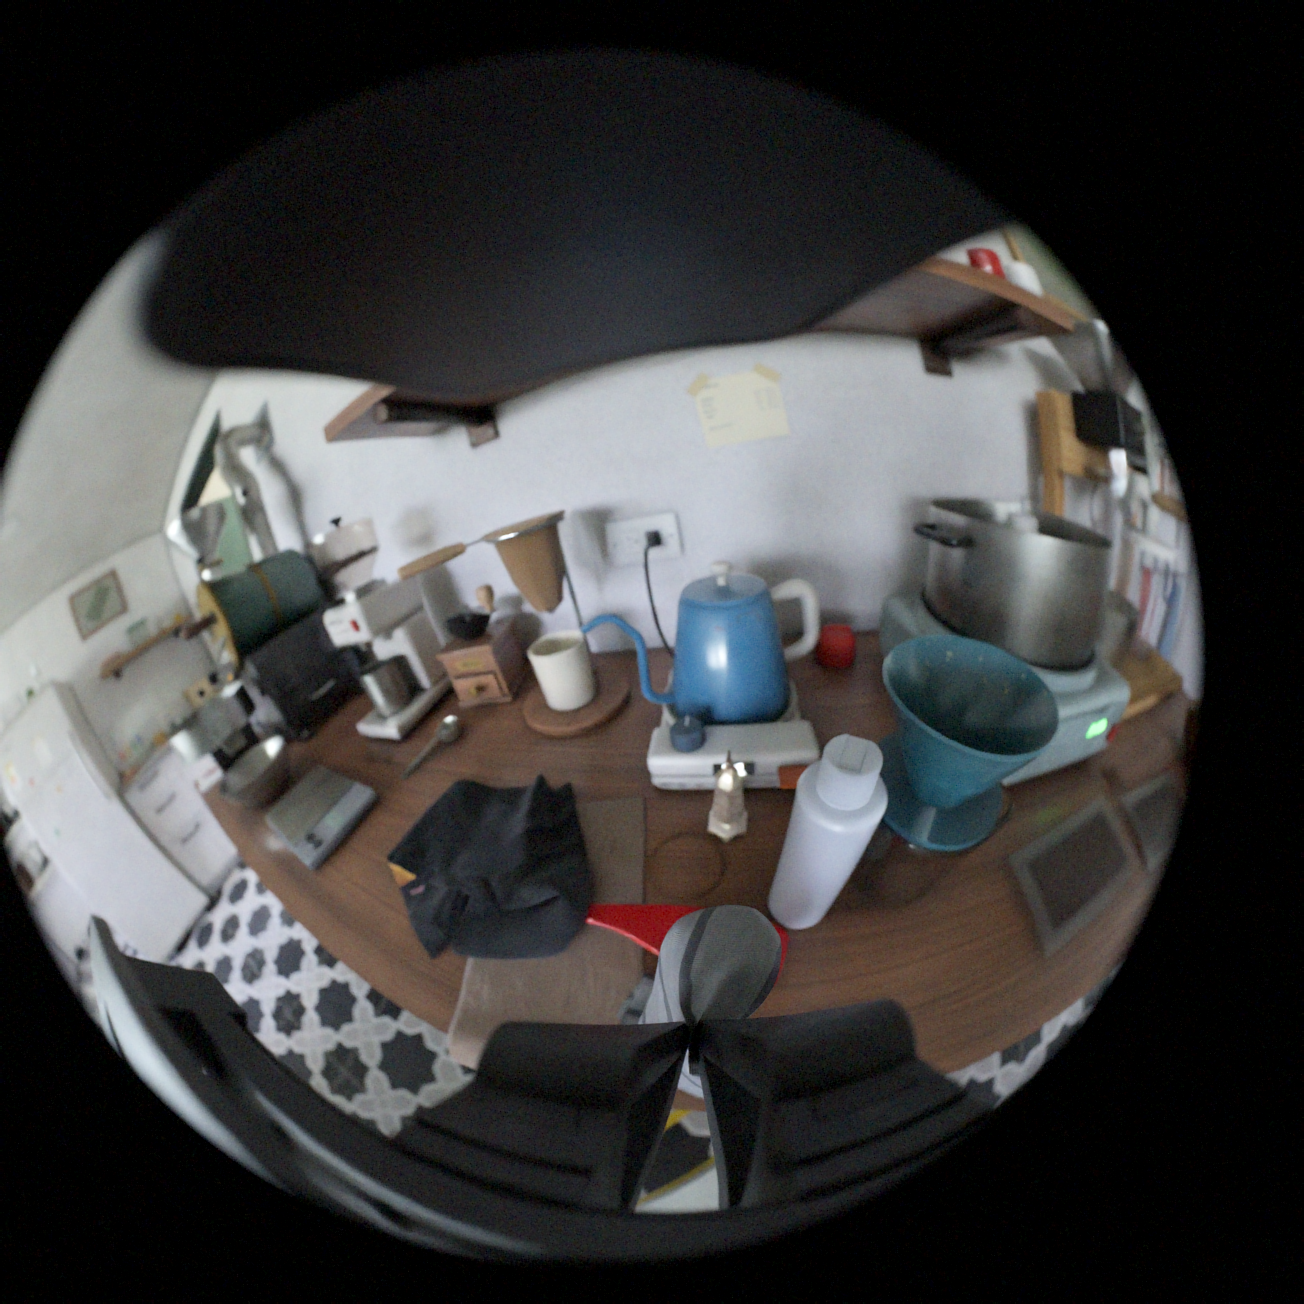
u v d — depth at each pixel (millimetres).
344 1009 661
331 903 275
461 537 643
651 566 572
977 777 93
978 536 181
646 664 387
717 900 229
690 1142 268
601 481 523
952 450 304
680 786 337
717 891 236
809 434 392
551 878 240
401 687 597
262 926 939
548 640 532
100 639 771
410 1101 389
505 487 569
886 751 182
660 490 505
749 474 452
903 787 154
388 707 580
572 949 219
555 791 382
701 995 64
